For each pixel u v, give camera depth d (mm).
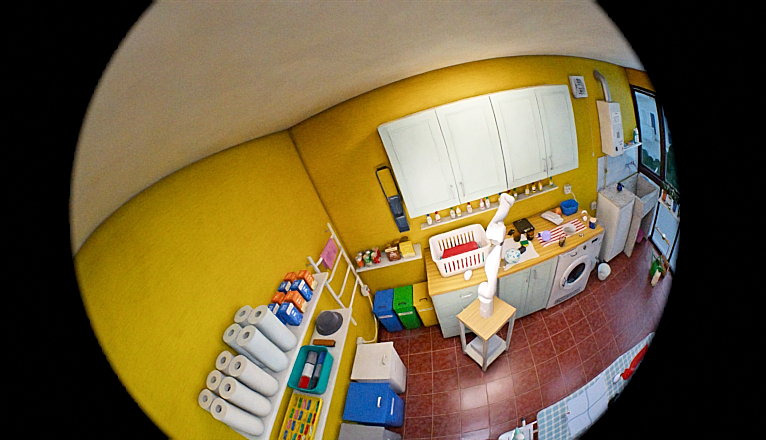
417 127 1349
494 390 1251
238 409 410
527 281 1455
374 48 541
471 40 656
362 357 1611
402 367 1745
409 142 1402
